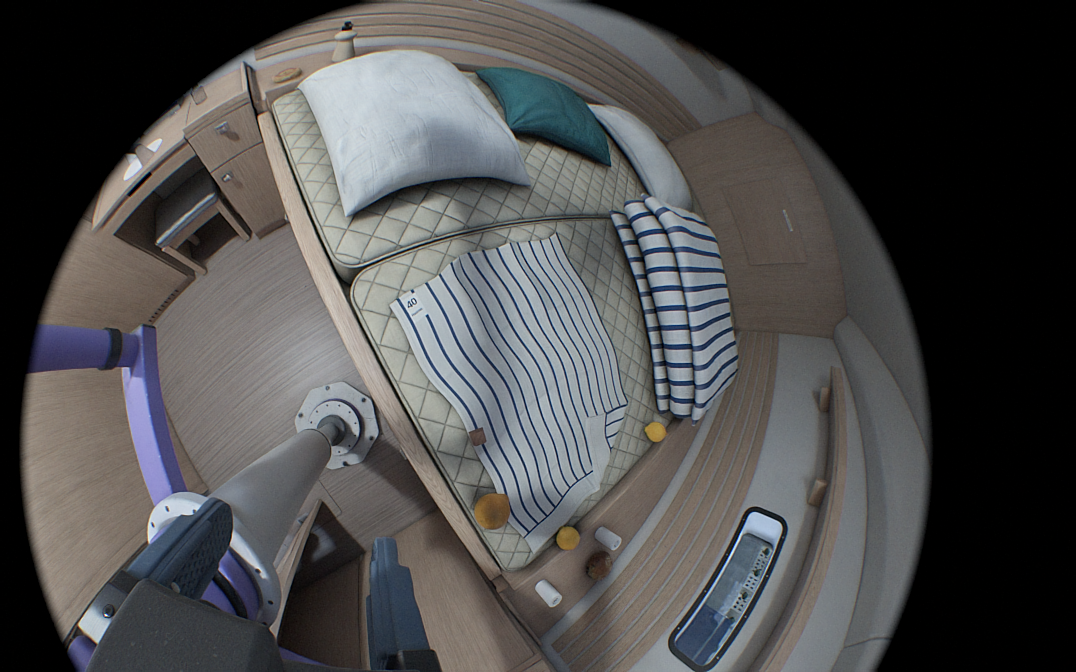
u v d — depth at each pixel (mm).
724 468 682
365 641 666
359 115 141
